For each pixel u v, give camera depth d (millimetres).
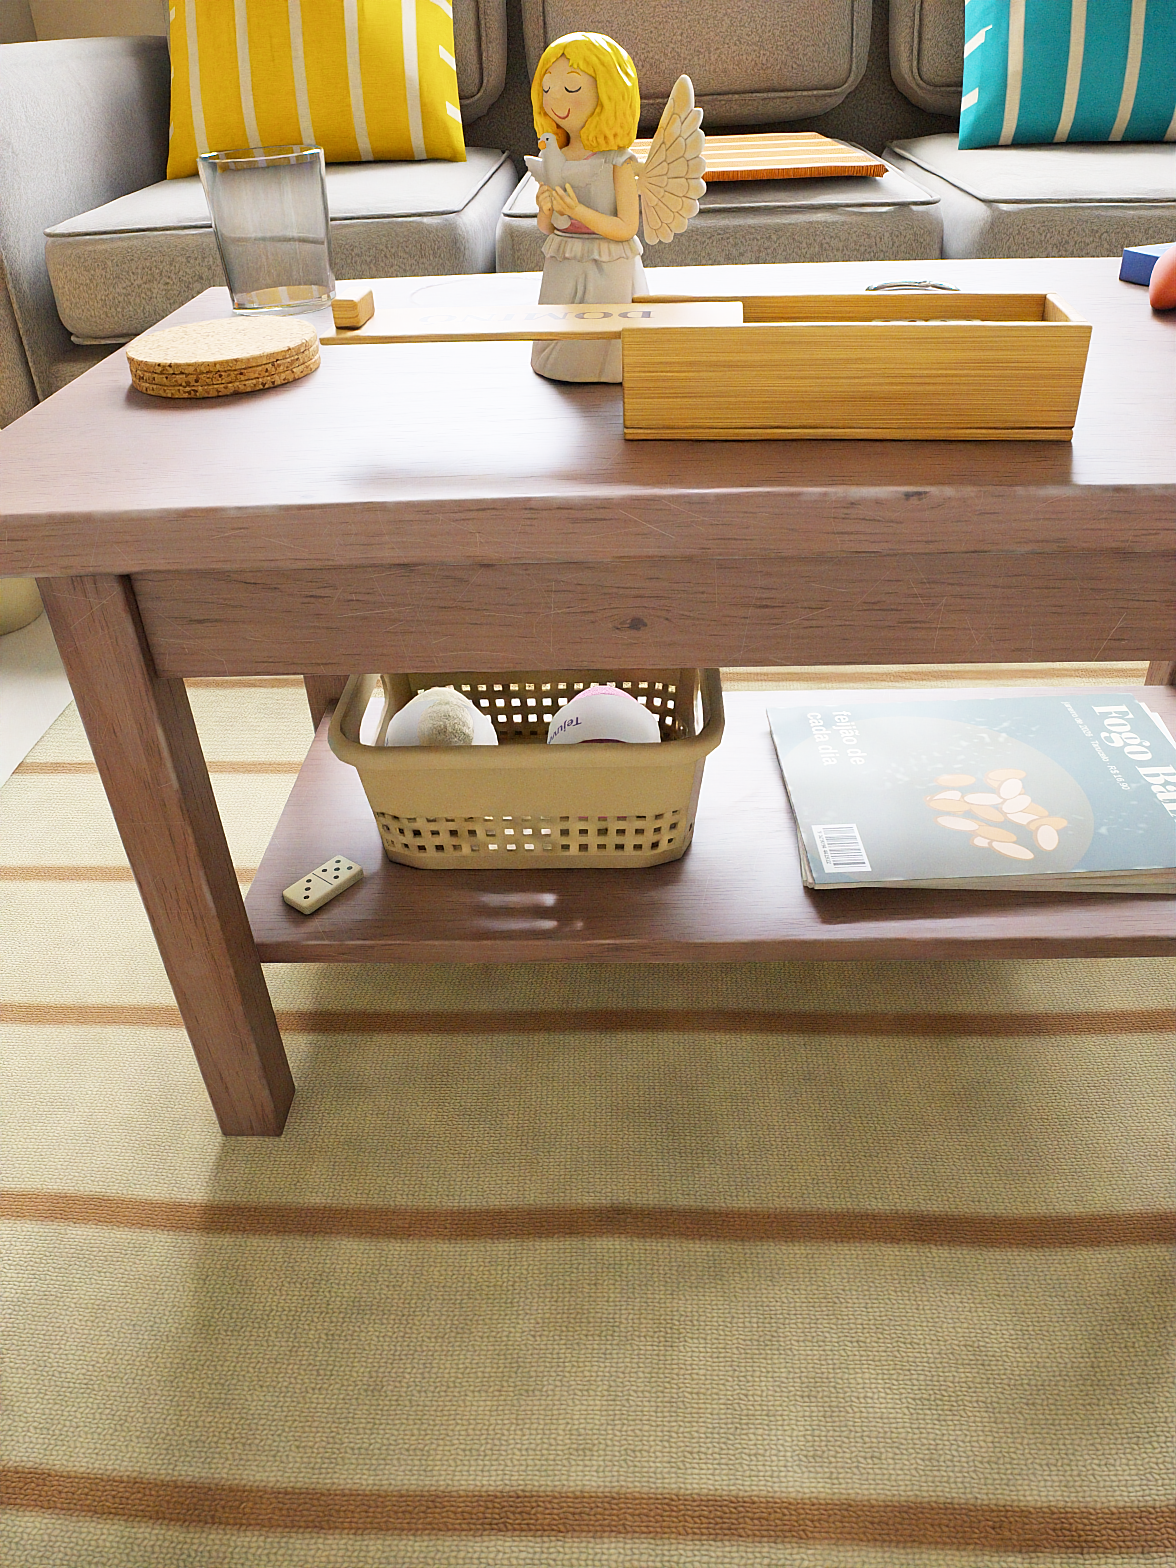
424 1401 581
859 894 697
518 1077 757
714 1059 763
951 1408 566
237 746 1113
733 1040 776
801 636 521
